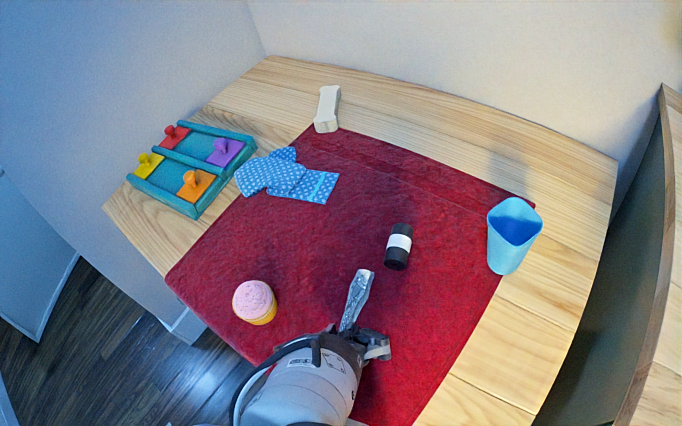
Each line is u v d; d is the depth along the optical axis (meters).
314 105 0.805
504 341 0.441
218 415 1.082
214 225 0.647
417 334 0.470
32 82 0.497
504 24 0.543
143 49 0.714
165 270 0.614
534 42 0.531
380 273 0.533
